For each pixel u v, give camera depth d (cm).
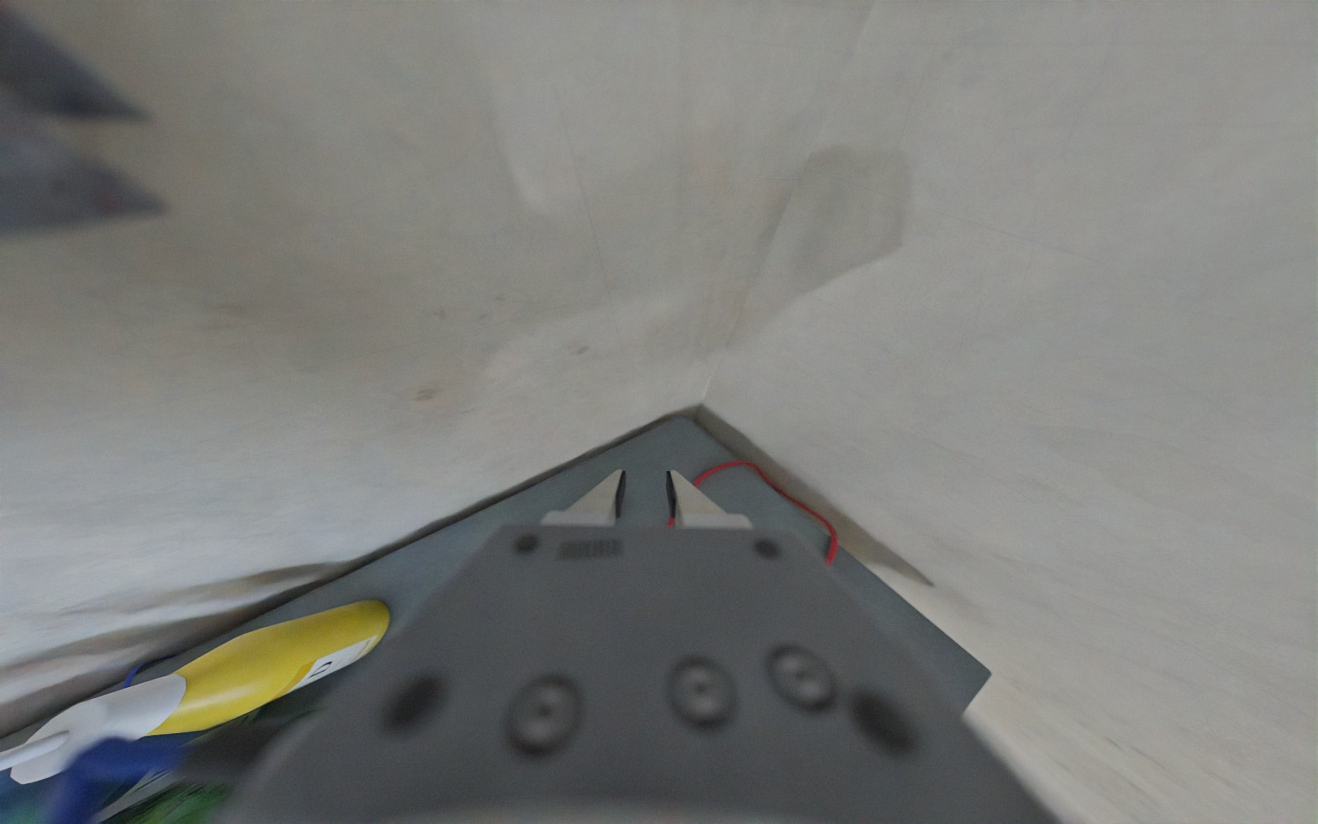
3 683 18.8
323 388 12.6
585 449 37.1
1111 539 15.3
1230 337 9.4
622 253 14.3
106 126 5.7
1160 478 12.5
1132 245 9.7
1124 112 8.5
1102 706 22.5
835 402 24.1
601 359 21.4
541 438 27.8
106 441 10.2
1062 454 14.6
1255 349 9.2
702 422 50.4
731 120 11.5
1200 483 11.8
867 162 13.4
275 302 9.3
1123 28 7.8
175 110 5.9
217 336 9.3
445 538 30.2
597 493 11.1
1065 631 20.9
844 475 29.2
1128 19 7.7
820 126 13.8
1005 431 15.9
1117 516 14.5
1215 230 8.5
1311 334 8.4
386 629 25.1
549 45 7.6
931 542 25.7
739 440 43.3
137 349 8.6
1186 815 22.9
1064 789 34.4
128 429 10.2
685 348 26.8
